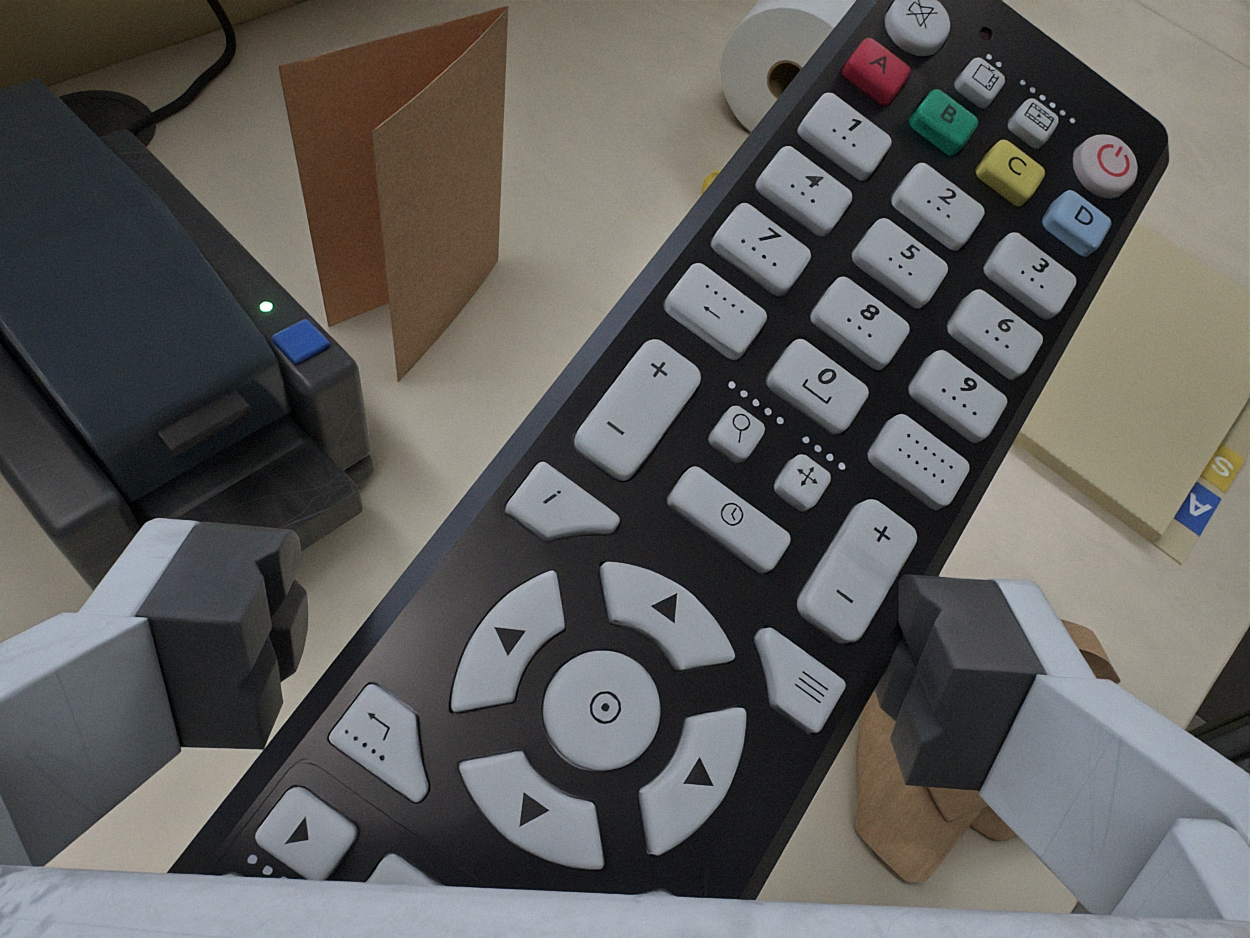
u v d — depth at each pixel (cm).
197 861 8.3
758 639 9.7
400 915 5.2
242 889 5.3
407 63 38.1
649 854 9.2
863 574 10.0
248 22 59.5
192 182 51.2
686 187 57.6
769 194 11.1
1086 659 35.3
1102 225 11.8
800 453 10.4
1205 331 56.7
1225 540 49.1
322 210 41.2
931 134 11.8
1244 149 70.4
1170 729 8.2
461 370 47.1
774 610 9.9
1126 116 12.7
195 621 8.2
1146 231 61.2
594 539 9.7
